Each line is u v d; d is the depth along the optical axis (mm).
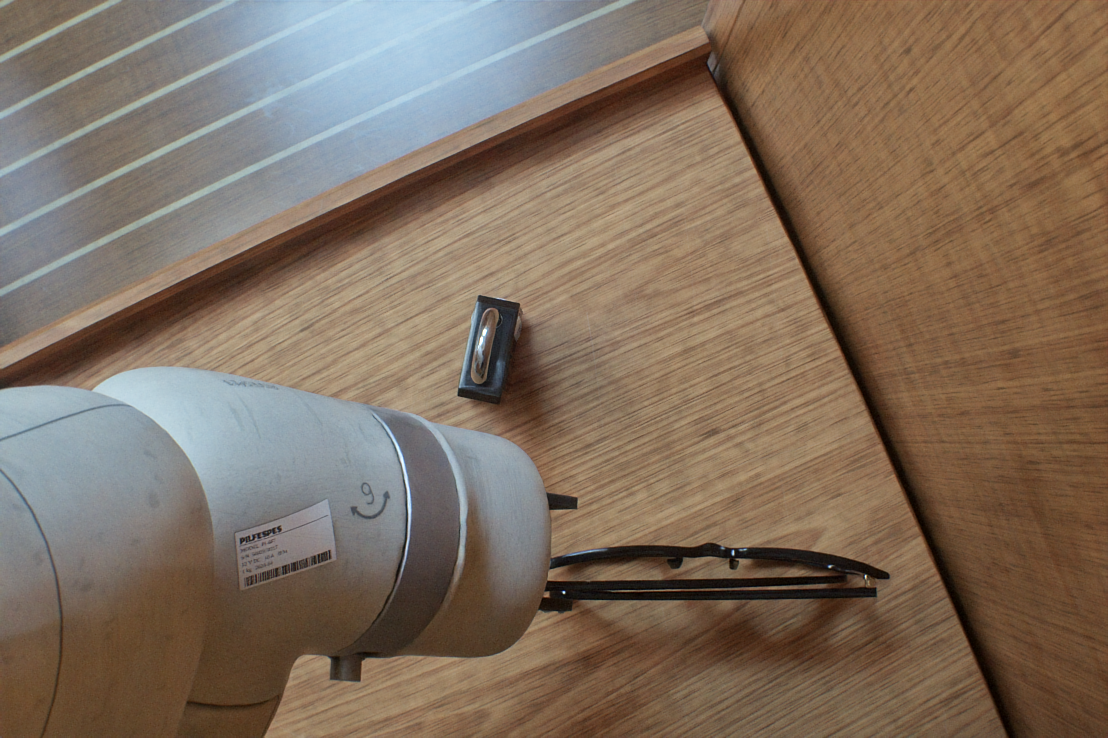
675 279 583
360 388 581
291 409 379
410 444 406
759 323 582
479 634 437
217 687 363
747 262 583
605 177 584
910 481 581
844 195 488
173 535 278
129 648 258
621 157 585
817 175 512
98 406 288
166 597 272
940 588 577
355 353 581
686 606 577
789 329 582
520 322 555
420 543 394
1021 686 535
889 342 517
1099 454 350
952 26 323
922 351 478
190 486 294
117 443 278
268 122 1352
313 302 582
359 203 565
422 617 404
